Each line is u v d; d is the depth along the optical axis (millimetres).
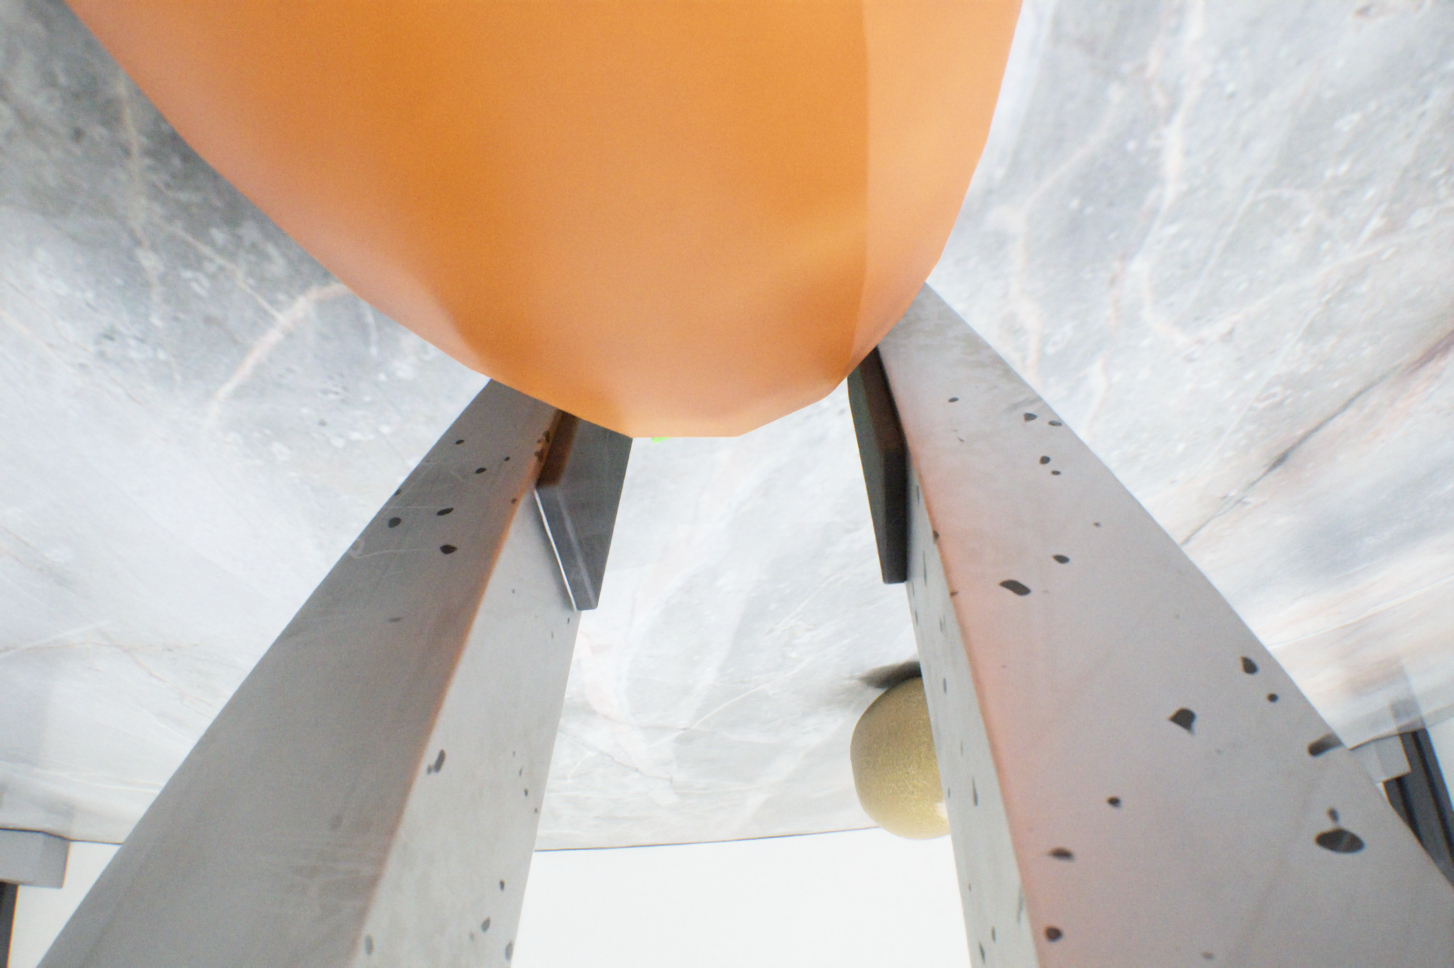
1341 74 70
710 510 144
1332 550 189
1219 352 113
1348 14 64
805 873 550
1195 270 98
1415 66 68
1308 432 135
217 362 100
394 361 103
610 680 222
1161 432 132
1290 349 113
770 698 249
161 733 251
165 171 74
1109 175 84
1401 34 65
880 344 73
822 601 185
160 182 75
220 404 107
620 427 55
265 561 149
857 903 542
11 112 64
